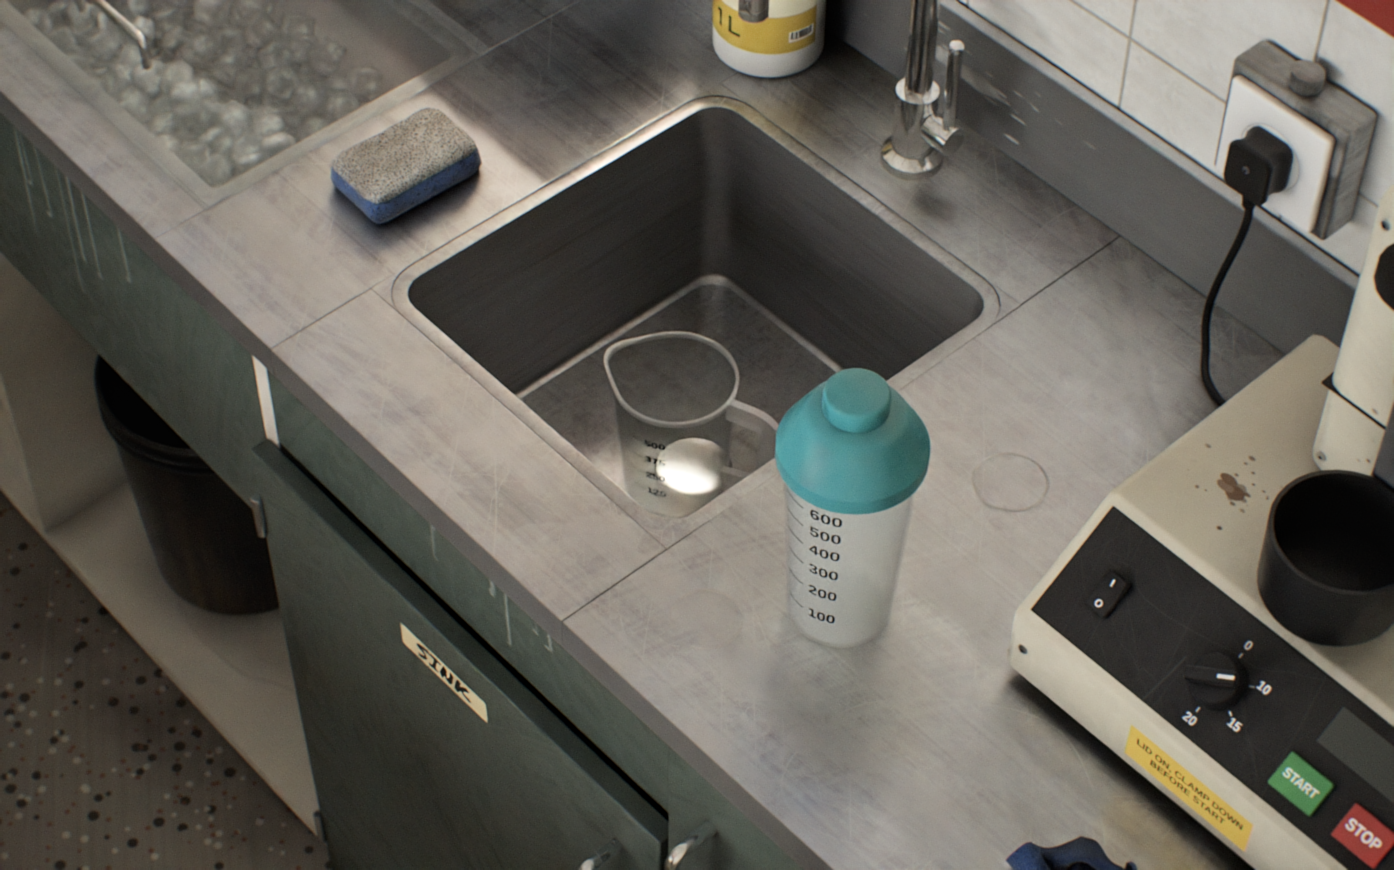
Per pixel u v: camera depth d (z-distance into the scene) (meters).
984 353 1.823
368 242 1.888
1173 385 1.806
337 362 1.809
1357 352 1.503
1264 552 1.475
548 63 2.022
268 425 1.970
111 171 1.937
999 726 1.613
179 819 2.609
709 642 1.653
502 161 1.947
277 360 1.817
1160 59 1.788
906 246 1.907
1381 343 1.482
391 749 2.089
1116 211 1.892
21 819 2.602
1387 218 1.425
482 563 1.716
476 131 1.969
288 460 1.965
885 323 1.984
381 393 1.790
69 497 2.699
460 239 1.892
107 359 2.208
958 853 1.550
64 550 2.689
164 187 1.925
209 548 2.540
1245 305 1.832
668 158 2.000
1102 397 1.797
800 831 1.560
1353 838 1.460
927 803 1.574
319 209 1.911
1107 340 1.834
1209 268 1.843
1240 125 1.692
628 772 1.772
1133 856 1.549
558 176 1.937
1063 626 1.574
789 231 2.021
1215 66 1.748
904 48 1.988
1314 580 1.496
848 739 1.605
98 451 2.689
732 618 1.666
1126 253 1.892
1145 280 1.874
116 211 1.924
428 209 1.912
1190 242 1.844
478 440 1.763
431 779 2.050
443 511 1.722
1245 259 1.806
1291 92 1.654
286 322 1.834
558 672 1.774
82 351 2.582
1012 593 1.683
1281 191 1.694
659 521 1.719
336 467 1.901
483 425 1.772
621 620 1.664
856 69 2.023
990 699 1.626
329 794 2.300
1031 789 1.582
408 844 2.193
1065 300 1.859
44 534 2.709
